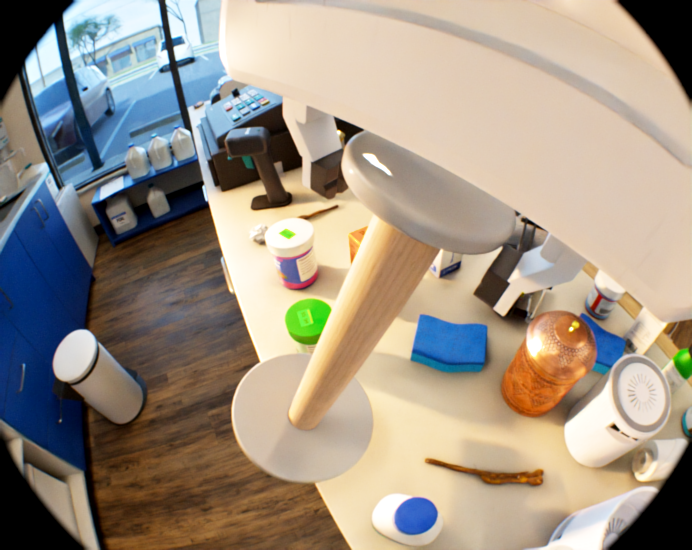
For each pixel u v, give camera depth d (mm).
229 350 1549
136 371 1390
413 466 348
